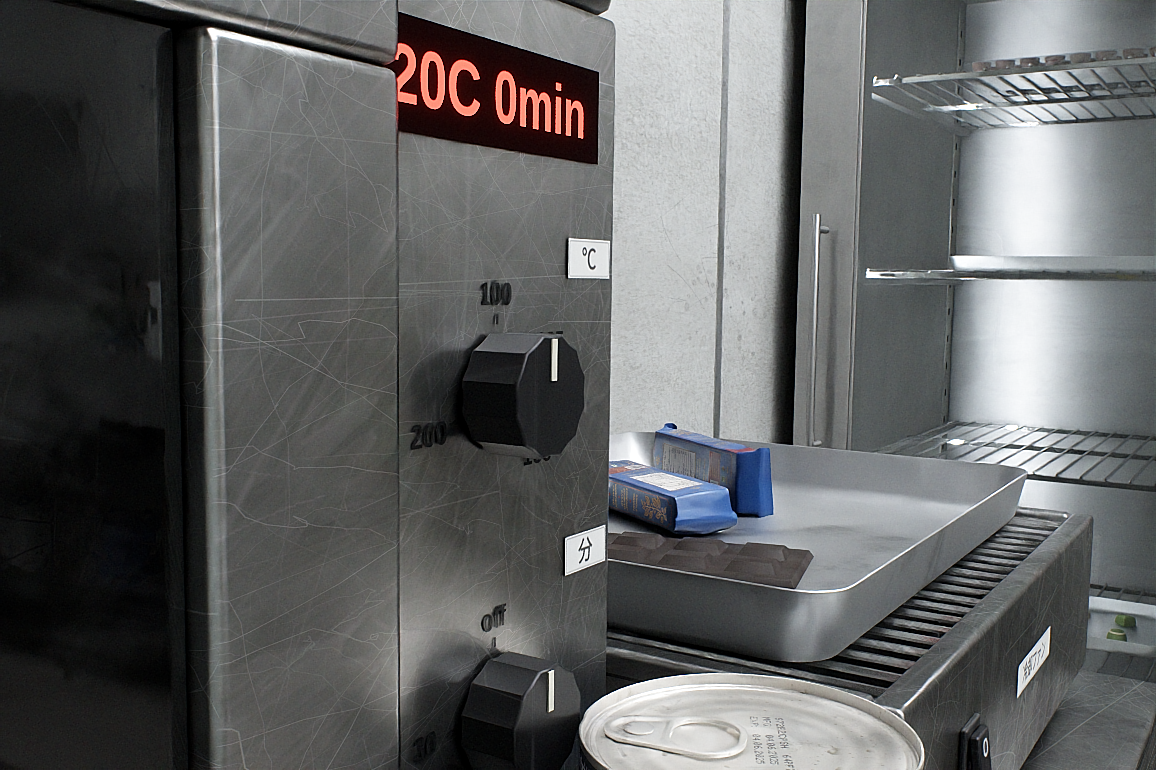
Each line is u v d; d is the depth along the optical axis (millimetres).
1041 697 540
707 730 305
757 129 1565
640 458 771
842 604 388
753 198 1569
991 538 603
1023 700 503
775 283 1652
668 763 283
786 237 1675
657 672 391
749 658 503
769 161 1606
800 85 1683
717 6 1440
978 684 426
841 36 1555
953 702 395
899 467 682
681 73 1371
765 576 493
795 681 333
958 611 471
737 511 634
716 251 1482
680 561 510
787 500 685
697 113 1413
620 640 430
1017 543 595
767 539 581
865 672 395
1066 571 577
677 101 1367
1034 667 516
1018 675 486
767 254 1621
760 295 1609
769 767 282
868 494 688
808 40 1581
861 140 1556
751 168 1557
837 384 1596
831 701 325
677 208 1385
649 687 331
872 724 309
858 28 1542
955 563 550
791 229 1689
